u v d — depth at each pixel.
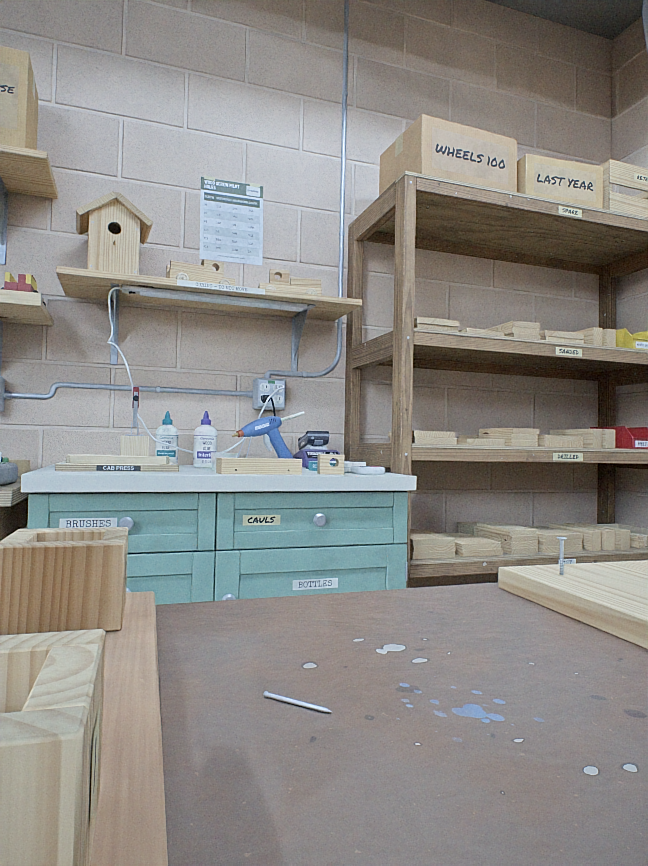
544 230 2.113
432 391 2.235
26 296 1.526
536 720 0.273
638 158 2.413
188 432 1.938
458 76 2.306
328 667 0.333
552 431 2.107
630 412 2.411
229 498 1.370
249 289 1.747
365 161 2.166
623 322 2.460
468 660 0.349
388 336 1.776
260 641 0.374
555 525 2.078
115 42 1.888
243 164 2.020
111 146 1.877
